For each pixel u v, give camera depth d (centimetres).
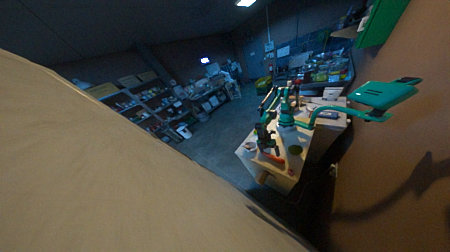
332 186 69.4
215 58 382.8
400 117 34.3
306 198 94.4
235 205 21.9
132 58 220.9
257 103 305.4
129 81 204.0
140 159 11.3
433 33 31.1
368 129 51.2
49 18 92.6
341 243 39.9
